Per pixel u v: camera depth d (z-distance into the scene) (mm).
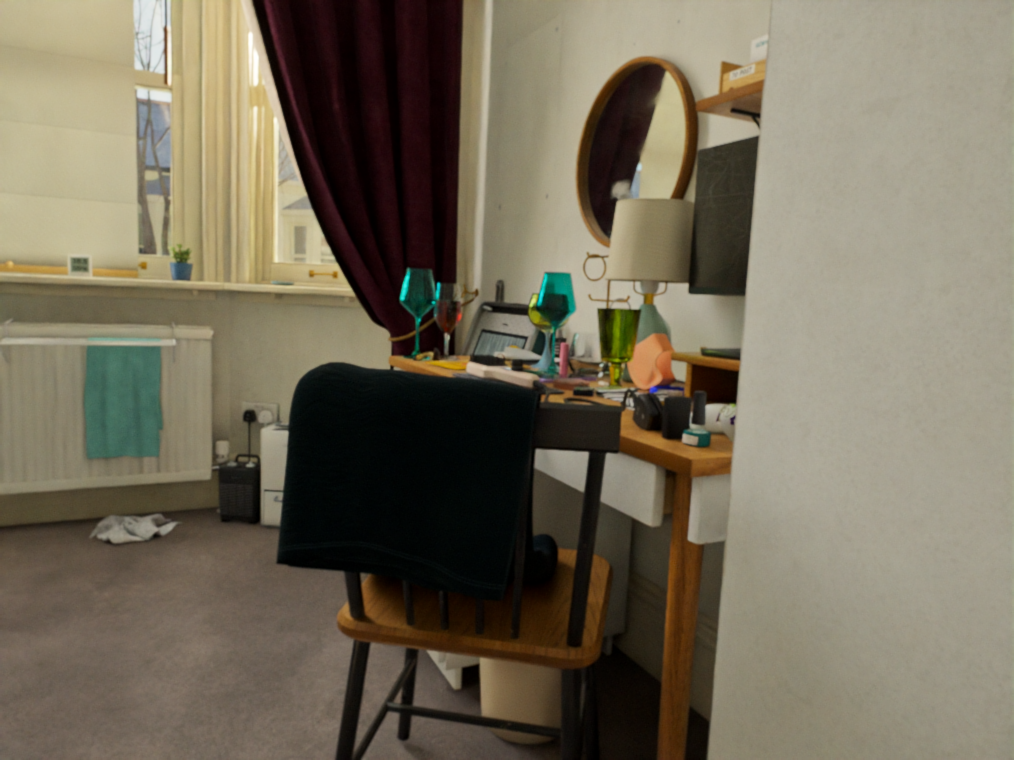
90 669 1654
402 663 1741
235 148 2732
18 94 2463
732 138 1508
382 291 2501
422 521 851
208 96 2690
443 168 2636
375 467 833
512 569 1013
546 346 1743
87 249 2607
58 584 2098
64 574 2169
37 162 2509
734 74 1284
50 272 2551
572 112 2086
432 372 1577
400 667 1722
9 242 2500
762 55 1295
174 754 1372
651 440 906
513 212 2438
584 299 2037
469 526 820
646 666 1758
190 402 2678
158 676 1637
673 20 1676
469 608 1067
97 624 1868
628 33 1836
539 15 2260
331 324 2785
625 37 1848
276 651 1771
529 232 2334
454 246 2646
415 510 851
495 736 1471
